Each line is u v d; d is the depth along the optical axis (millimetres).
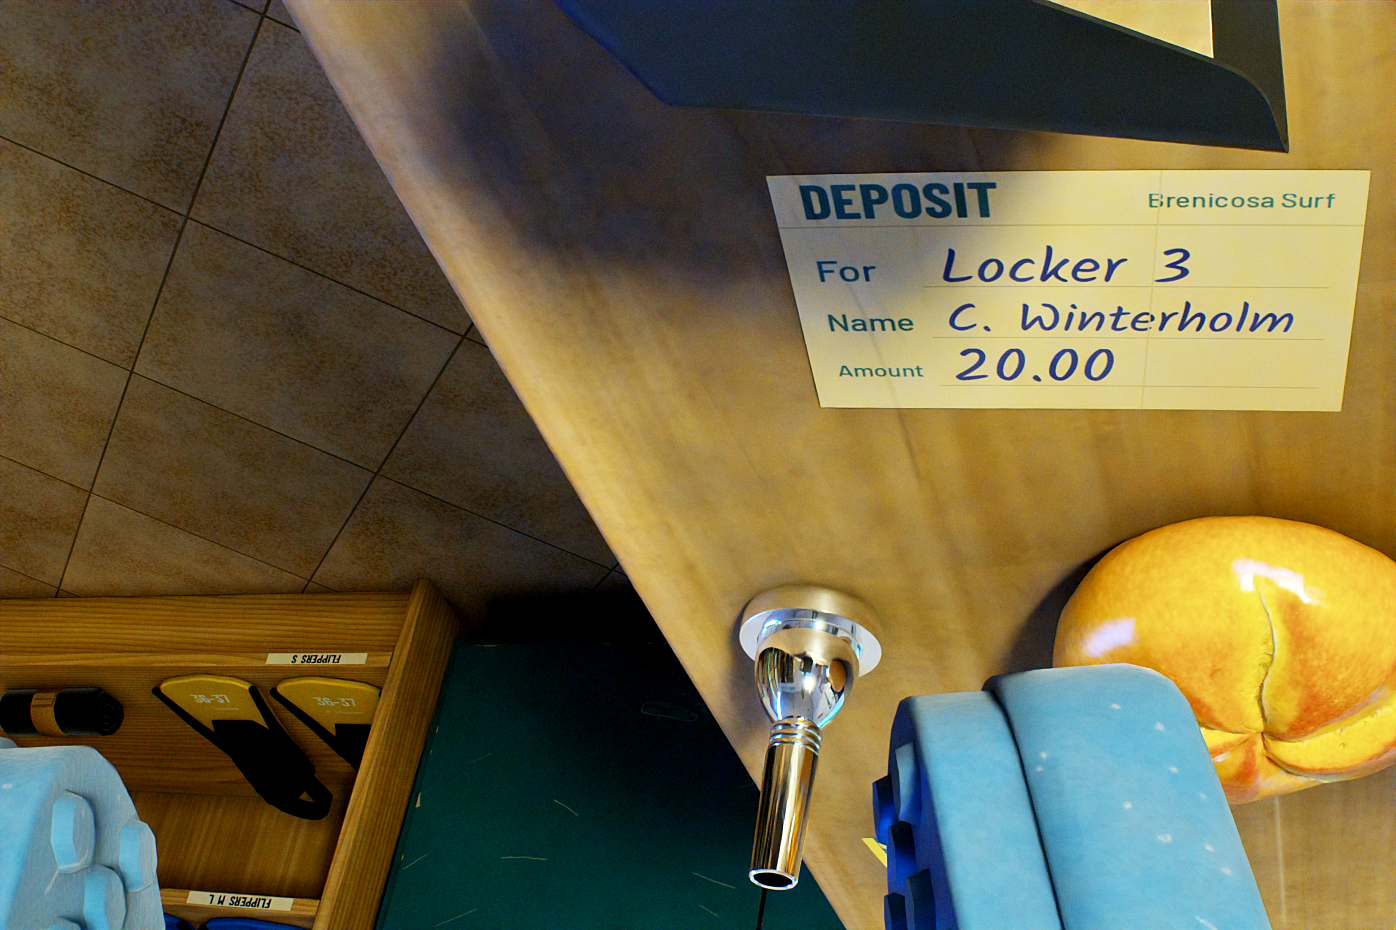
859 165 344
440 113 349
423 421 2048
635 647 2165
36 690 2532
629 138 347
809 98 223
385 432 2079
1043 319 371
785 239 364
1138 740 58
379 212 1756
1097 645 417
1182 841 55
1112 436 401
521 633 2319
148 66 1628
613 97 339
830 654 467
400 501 2200
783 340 392
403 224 1766
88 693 2483
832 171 346
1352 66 302
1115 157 330
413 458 2115
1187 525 410
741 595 484
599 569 2258
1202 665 403
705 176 353
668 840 1983
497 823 2064
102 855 64
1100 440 403
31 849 57
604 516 462
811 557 463
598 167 355
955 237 355
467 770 2124
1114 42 207
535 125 348
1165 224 342
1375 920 603
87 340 2019
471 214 373
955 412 403
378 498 2203
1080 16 205
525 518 2186
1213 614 398
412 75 342
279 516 2279
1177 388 383
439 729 2175
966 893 54
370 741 2205
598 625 2290
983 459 416
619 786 2047
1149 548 411
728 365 402
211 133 1694
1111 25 206
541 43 329
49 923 58
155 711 2530
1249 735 427
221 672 2379
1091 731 59
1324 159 321
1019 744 59
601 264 380
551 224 372
